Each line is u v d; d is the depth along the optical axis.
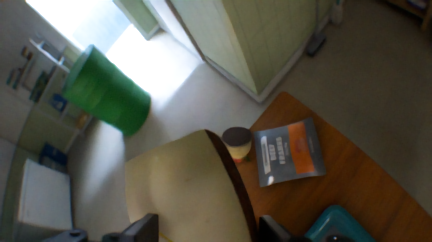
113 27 3.408
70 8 2.563
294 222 0.336
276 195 0.377
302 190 0.357
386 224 0.243
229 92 1.537
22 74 1.527
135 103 1.765
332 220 0.299
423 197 0.591
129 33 3.660
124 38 3.685
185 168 0.099
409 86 0.854
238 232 0.080
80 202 1.908
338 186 0.325
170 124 1.695
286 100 0.465
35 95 1.752
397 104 0.867
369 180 0.297
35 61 1.724
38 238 1.320
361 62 1.103
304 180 0.363
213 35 1.104
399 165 0.741
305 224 0.324
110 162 1.909
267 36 0.994
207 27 1.080
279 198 0.371
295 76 1.315
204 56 1.860
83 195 1.932
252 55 1.001
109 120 1.633
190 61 1.995
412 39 0.935
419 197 0.606
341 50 1.220
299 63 1.347
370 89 1.000
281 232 0.079
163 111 1.828
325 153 0.366
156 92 2.040
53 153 2.357
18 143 1.921
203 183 0.092
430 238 0.175
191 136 0.100
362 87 1.034
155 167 0.109
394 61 0.970
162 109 1.850
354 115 0.995
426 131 0.701
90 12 2.898
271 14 0.915
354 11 1.305
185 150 0.100
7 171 1.494
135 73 2.540
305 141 0.358
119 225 1.450
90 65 1.277
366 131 0.920
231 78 1.515
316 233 0.302
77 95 1.269
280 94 0.481
